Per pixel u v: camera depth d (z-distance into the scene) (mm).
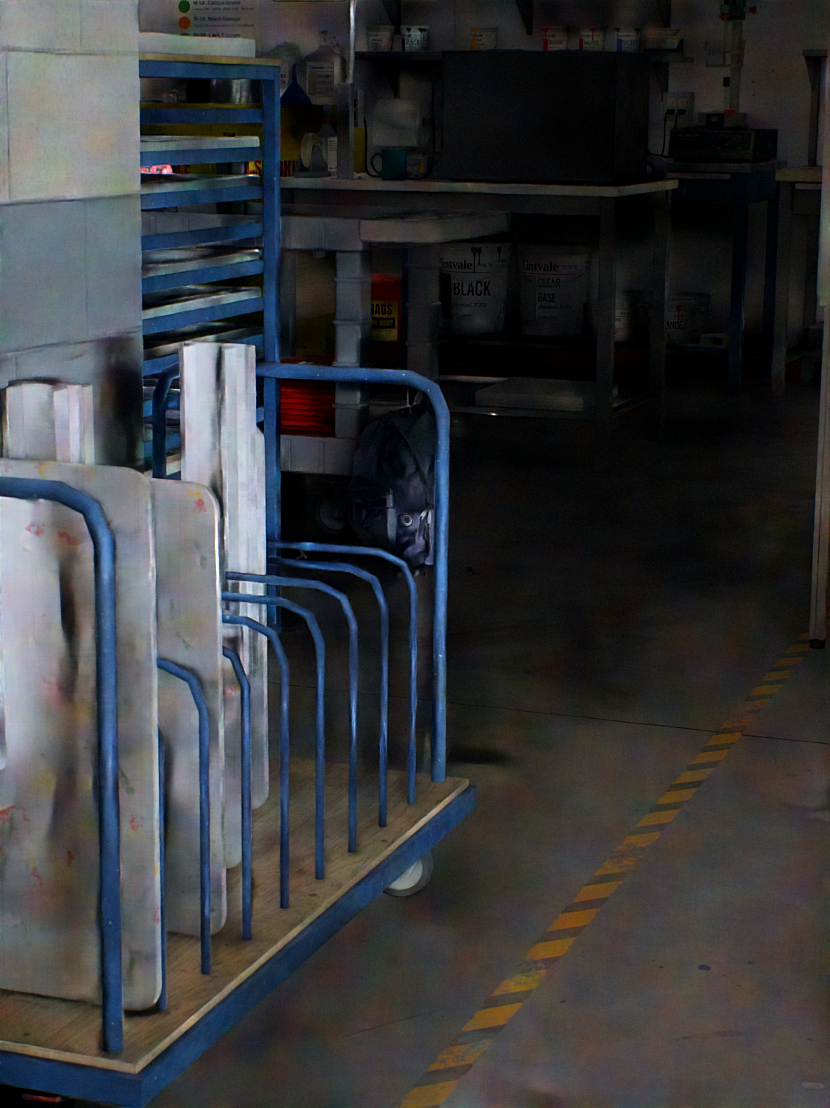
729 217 9281
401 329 9432
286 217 5776
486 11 9480
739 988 2957
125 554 2312
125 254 3296
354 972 2996
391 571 5521
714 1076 2690
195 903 2624
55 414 2475
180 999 2462
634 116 6883
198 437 2958
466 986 2953
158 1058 2337
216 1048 2753
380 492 5514
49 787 2399
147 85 10093
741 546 5879
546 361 9672
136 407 3369
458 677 4522
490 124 6818
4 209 2964
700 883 3351
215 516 2509
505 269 9188
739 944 3111
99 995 2428
